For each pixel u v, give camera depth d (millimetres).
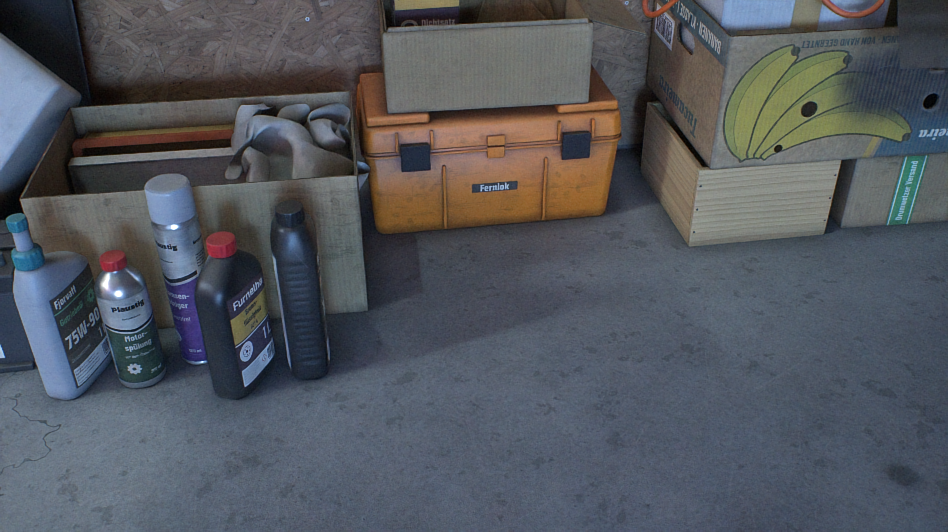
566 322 1533
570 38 1605
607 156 1732
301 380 1415
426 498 1218
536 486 1234
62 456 1285
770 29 1579
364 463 1271
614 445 1297
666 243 1733
